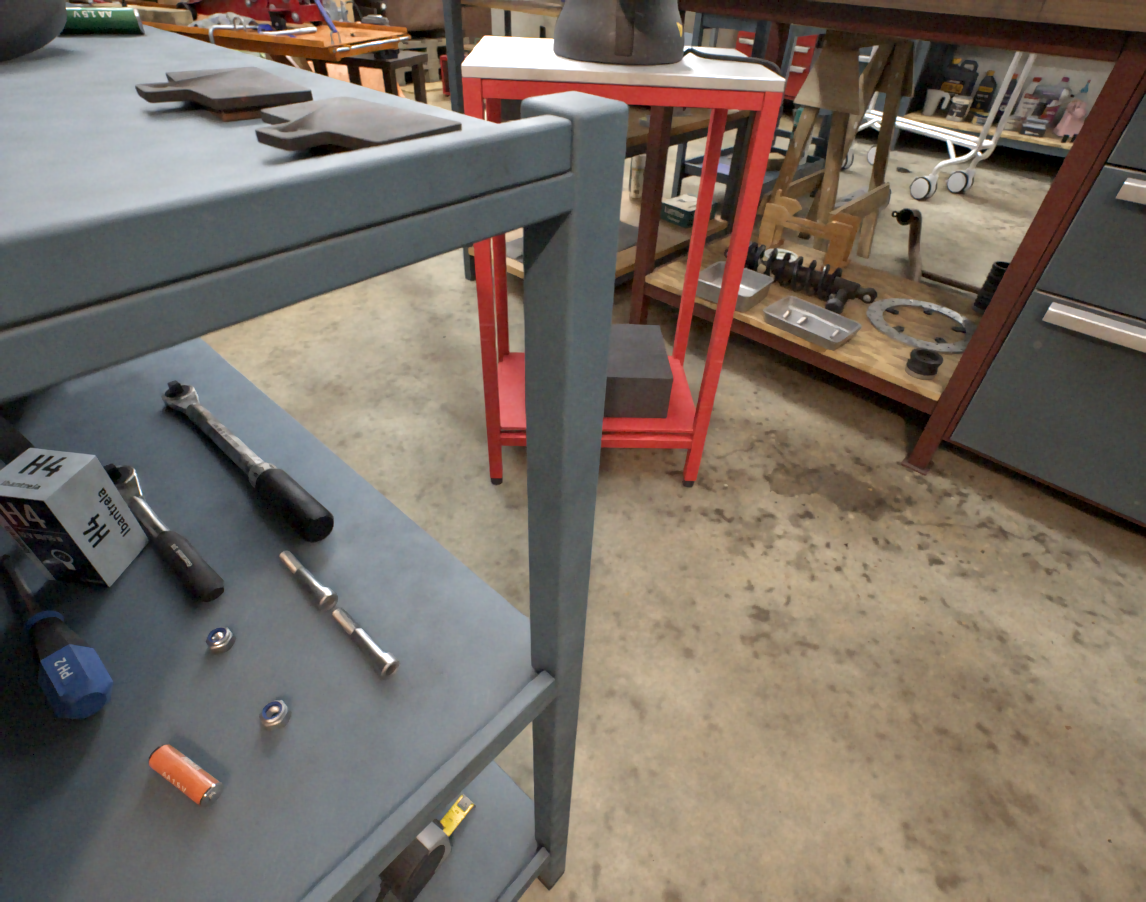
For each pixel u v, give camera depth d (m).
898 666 0.999
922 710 0.941
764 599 1.092
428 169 0.158
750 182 0.899
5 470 0.421
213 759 0.372
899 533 1.232
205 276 0.131
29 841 0.334
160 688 0.404
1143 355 1.006
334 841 0.341
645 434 1.231
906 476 1.369
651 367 1.206
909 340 1.441
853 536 1.220
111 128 0.216
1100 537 1.248
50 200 0.159
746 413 1.527
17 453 0.481
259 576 0.478
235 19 2.406
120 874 0.325
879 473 1.373
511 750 0.868
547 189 0.195
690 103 0.830
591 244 0.223
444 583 0.482
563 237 0.217
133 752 0.373
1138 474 1.088
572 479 0.295
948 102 3.743
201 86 0.238
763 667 0.987
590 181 0.207
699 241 1.246
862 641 1.033
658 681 0.960
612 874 0.756
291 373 1.572
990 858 0.789
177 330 0.131
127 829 0.341
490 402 1.146
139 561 0.484
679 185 2.673
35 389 0.117
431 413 1.468
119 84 0.274
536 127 0.180
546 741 0.486
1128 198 0.907
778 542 1.199
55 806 0.348
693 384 1.617
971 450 1.285
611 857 0.770
